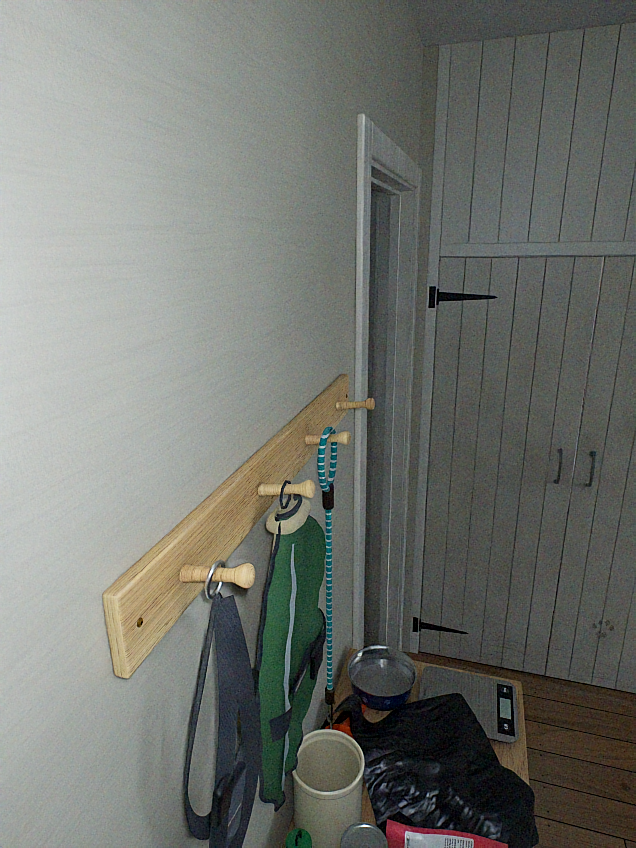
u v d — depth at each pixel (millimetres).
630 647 2295
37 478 358
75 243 374
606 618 2287
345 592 1329
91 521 412
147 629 466
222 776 537
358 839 870
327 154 912
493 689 1265
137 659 456
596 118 1788
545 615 2362
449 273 2058
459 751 1078
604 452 2091
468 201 1967
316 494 1010
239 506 632
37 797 382
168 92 465
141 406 462
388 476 2262
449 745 1094
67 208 365
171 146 475
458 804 983
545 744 2134
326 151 905
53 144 350
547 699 2340
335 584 1218
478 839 848
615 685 2368
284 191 738
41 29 334
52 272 357
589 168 1833
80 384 390
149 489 483
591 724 2219
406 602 2535
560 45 1758
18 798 365
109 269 410
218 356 590
